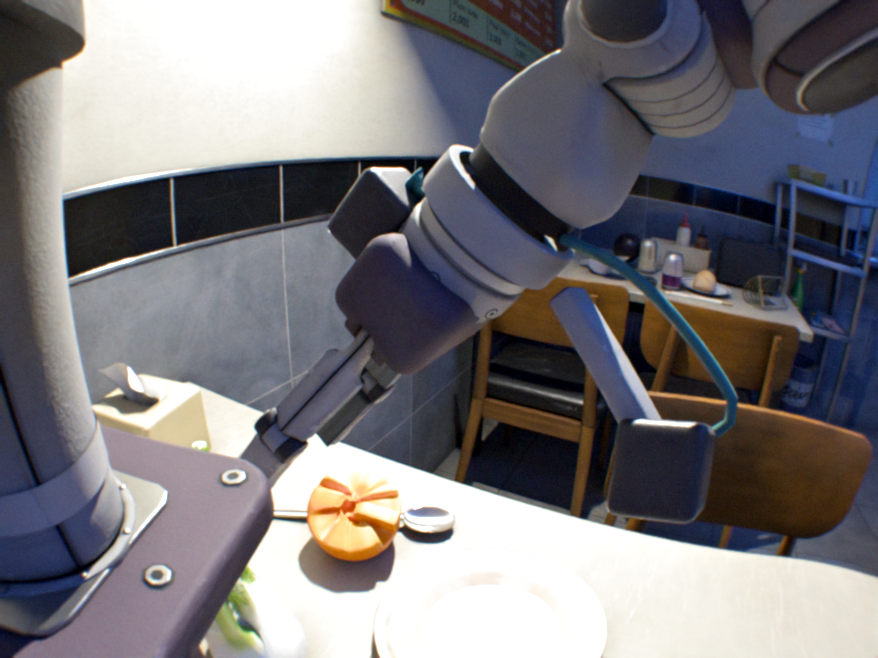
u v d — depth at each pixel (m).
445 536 0.488
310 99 0.914
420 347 0.133
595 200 0.116
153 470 0.076
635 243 1.648
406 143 1.256
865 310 1.783
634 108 0.109
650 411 0.117
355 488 0.462
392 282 0.130
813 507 0.549
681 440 0.104
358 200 0.147
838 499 0.518
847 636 0.292
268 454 0.168
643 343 1.206
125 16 0.495
